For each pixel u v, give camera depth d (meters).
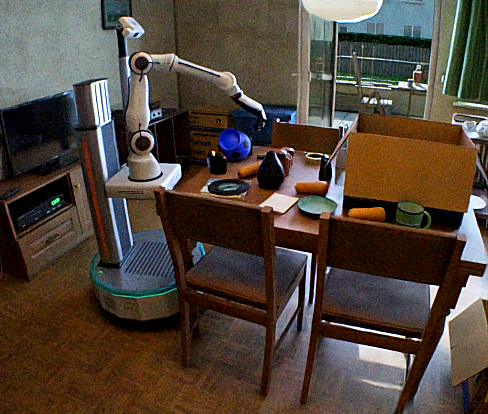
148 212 3.040
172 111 3.544
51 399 1.400
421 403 1.389
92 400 1.421
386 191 1.250
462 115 2.993
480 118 2.937
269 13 3.467
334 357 1.666
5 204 1.926
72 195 2.430
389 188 1.245
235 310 1.404
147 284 1.765
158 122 3.248
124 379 1.540
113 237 1.830
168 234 1.334
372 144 1.247
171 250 1.380
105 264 1.893
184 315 1.524
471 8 2.627
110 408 1.393
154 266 1.900
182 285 1.467
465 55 2.757
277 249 1.693
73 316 1.900
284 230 1.270
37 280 2.176
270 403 1.445
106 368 1.591
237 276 1.504
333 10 1.183
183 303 1.506
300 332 1.825
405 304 1.316
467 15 2.653
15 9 2.109
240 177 1.670
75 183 2.412
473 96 2.899
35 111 2.195
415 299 1.338
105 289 1.740
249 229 1.181
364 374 1.563
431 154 1.184
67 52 2.645
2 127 1.988
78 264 2.353
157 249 2.050
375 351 1.684
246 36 3.656
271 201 1.438
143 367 1.611
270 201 1.438
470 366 1.258
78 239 2.580
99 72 3.022
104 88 1.635
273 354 1.475
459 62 2.863
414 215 1.120
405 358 1.629
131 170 1.695
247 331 1.838
